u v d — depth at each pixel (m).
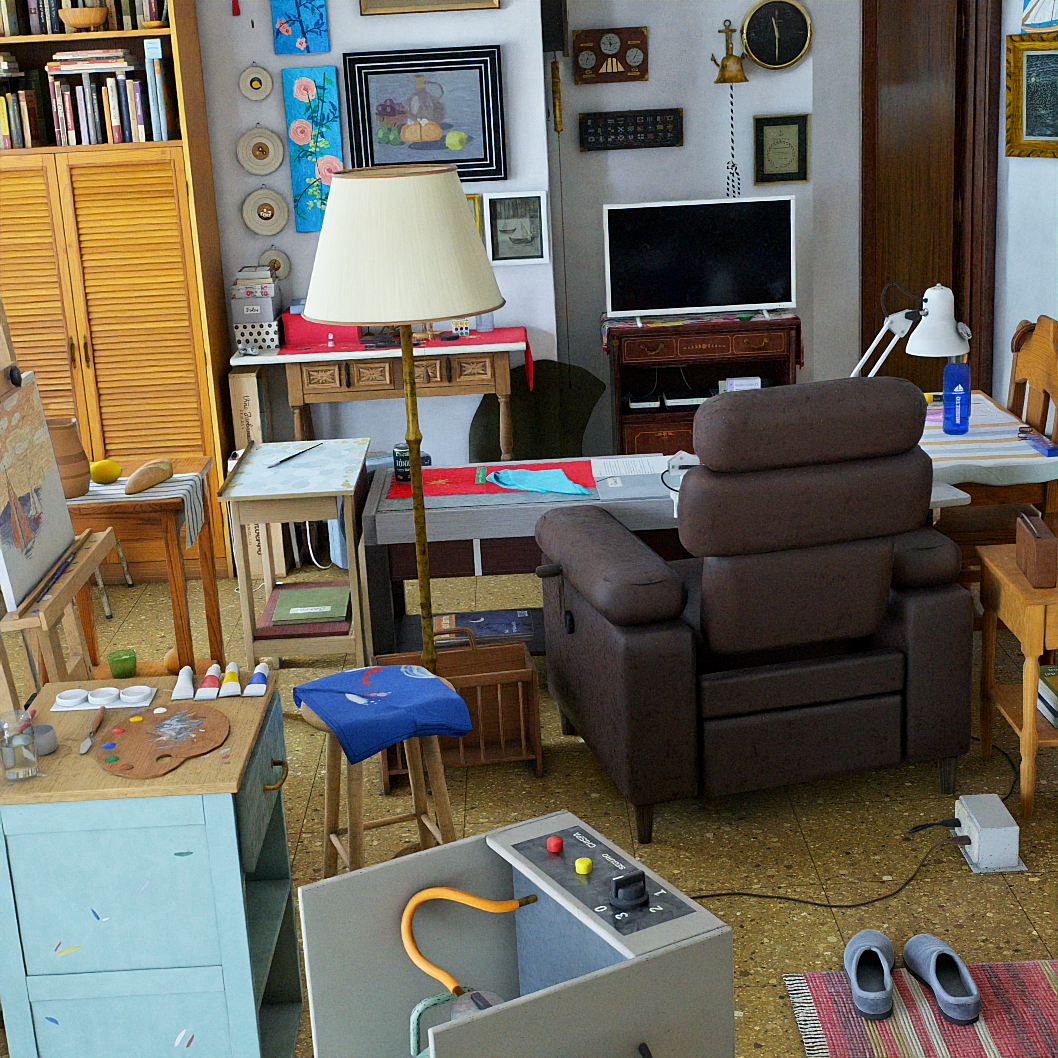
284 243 6.255
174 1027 2.689
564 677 4.369
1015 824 3.736
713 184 6.756
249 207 6.204
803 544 3.773
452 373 6.063
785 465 3.677
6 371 3.300
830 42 6.661
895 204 7.701
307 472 4.747
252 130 6.122
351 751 3.271
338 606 4.900
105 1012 2.680
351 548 4.651
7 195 5.763
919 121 7.474
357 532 4.746
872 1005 3.176
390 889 2.333
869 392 3.660
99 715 2.824
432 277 3.342
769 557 3.778
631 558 3.969
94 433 5.993
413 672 3.553
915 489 3.773
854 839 3.922
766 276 6.445
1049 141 7.029
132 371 5.938
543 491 4.756
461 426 6.461
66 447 3.903
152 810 2.580
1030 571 3.875
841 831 3.965
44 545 3.417
